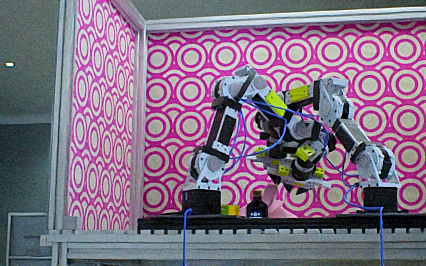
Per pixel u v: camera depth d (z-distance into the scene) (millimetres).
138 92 2868
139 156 2811
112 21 2634
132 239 1989
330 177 2713
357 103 2746
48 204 2048
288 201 2723
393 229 1968
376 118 2723
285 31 2844
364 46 2781
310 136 2268
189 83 2872
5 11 5160
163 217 1980
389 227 1892
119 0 2600
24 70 6575
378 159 1985
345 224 1913
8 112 8170
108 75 2578
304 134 2254
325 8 5051
